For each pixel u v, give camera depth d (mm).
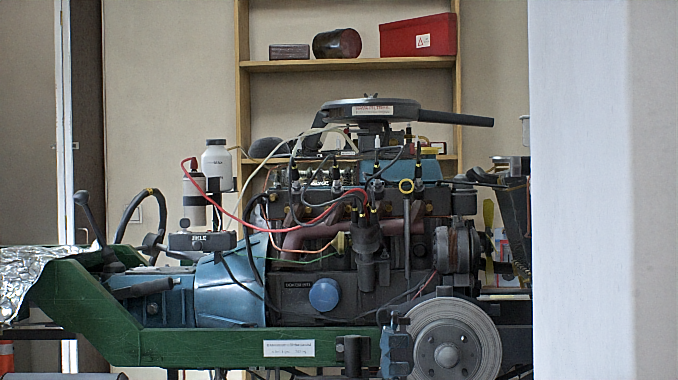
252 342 2290
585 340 839
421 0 4271
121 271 2563
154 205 4356
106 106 4362
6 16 5554
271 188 2471
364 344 2261
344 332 2277
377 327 2301
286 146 4121
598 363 784
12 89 5559
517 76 4252
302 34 4304
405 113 2583
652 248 677
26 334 2843
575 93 866
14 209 5570
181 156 4345
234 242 2303
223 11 4323
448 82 4270
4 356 4699
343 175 2539
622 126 686
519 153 4257
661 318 677
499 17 4252
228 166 2478
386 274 2379
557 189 976
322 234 2393
